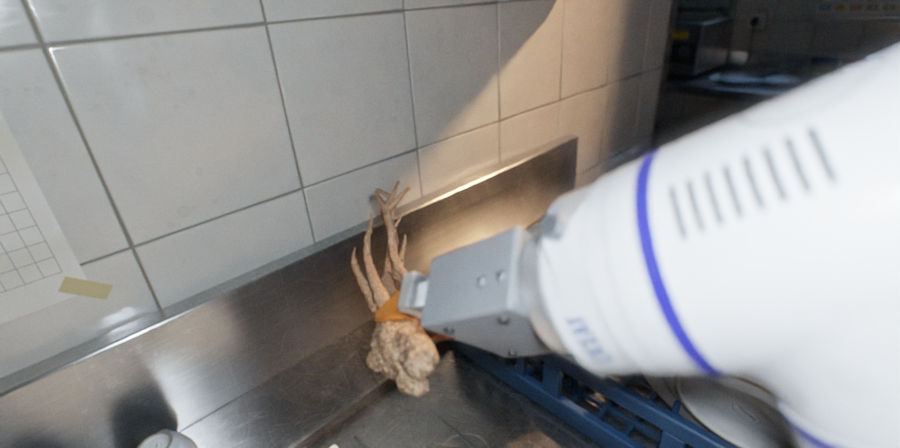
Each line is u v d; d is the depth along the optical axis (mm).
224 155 521
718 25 2387
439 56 707
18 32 373
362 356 650
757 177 140
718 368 168
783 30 2448
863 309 125
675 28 2332
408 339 322
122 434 499
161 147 473
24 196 405
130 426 503
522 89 879
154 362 501
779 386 163
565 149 998
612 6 1024
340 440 549
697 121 2936
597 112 1116
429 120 732
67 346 464
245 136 532
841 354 134
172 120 473
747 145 148
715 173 152
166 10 441
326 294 647
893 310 120
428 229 759
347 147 637
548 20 874
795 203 131
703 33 2266
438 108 738
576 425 542
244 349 578
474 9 730
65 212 431
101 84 422
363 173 670
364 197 684
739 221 141
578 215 191
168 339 505
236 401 585
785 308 137
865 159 120
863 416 137
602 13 1002
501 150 888
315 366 636
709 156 158
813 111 137
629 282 170
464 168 827
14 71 378
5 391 413
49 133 406
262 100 534
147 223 484
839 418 144
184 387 535
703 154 161
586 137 1113
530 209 967
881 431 135
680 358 172
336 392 593
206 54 478
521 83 871
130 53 431
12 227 405
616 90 1154
